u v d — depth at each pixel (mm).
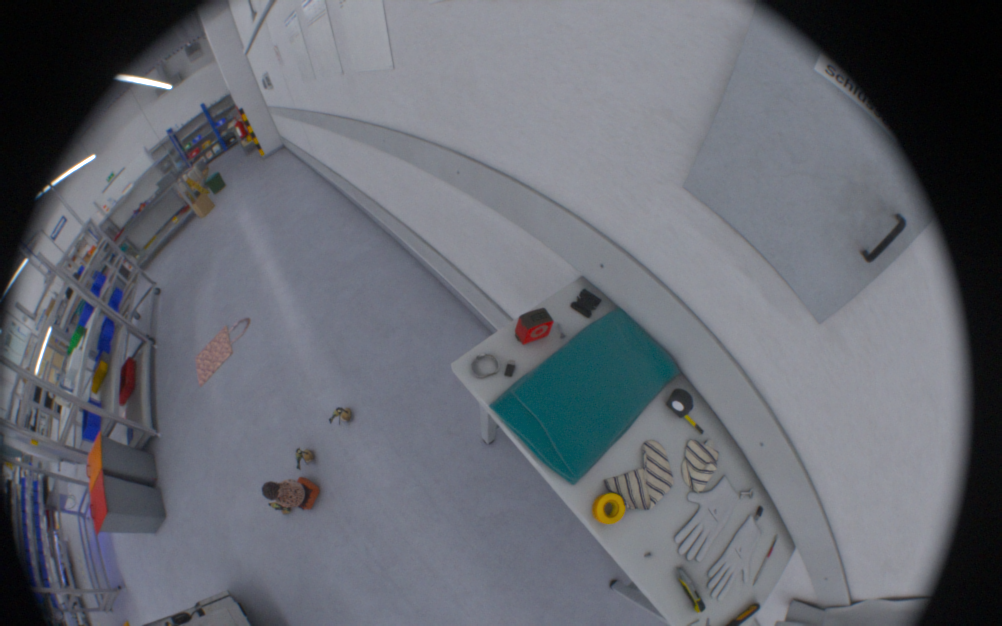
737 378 484
